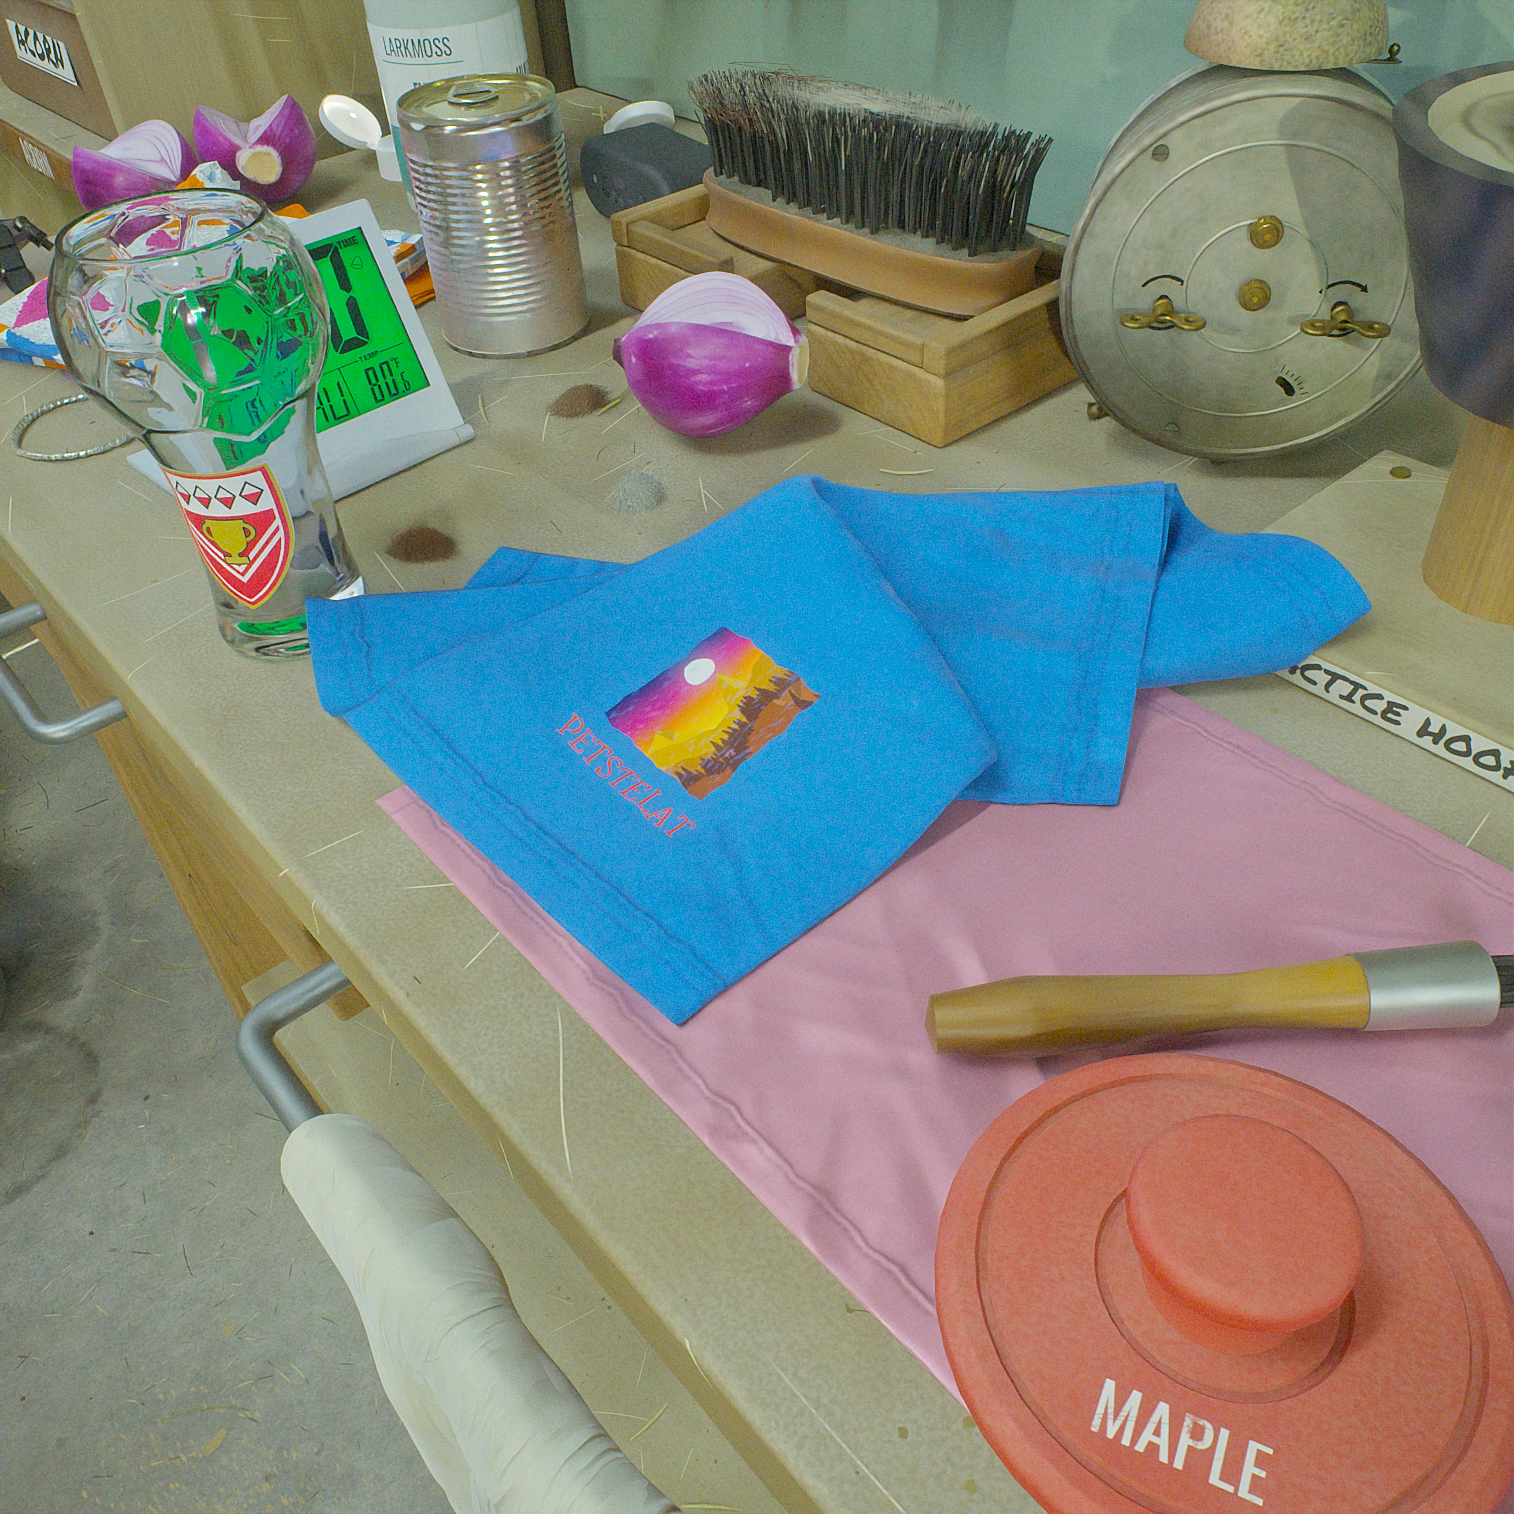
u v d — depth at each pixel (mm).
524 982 359
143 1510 1098
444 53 736
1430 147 329
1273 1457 238
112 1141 1367
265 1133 1364
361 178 875
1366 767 404
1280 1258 237
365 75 964
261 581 455
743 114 622
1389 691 406
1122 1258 267
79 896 1634
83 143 1040
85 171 757
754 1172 312
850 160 582
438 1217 402
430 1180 984
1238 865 375
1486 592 420
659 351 534
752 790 400
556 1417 349
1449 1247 267
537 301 641
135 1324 1218
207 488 430
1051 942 358
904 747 397
